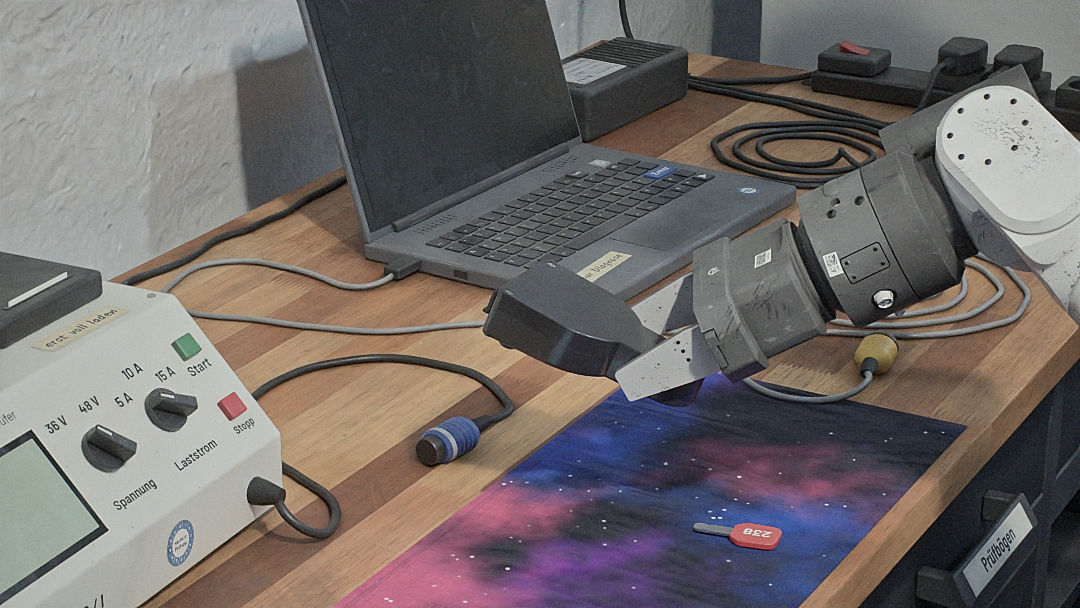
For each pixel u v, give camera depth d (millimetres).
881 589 1554
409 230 1923
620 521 1469
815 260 1390
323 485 1517
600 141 2203
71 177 1895
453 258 1863
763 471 1538
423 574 1403
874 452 1566
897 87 2312
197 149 2036
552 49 2122
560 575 1403
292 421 1609
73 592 1284
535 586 1390
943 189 1370
